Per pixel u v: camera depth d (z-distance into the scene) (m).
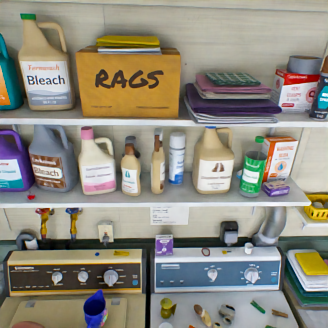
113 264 1.344
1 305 1.403
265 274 1.399
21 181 1.091
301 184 1.366
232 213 1.435
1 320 1.241
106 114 0.911
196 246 1.539
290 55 1.063
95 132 1.178
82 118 0.899
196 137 1.213
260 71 1.087
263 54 1.056
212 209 1.416
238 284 1.399
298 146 1.255
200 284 1.387
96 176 1.070
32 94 0.916
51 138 1.051
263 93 0.901
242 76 0.961
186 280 1.380
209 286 1.392
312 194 1.400
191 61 1.056
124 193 1.118
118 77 0.855
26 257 1.336
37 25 0.867
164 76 0.861
